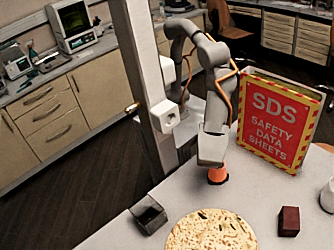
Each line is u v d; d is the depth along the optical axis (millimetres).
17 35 1823
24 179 1836
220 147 576
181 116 1068
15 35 1810
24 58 1729
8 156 1650
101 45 1951
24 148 1728
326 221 575
